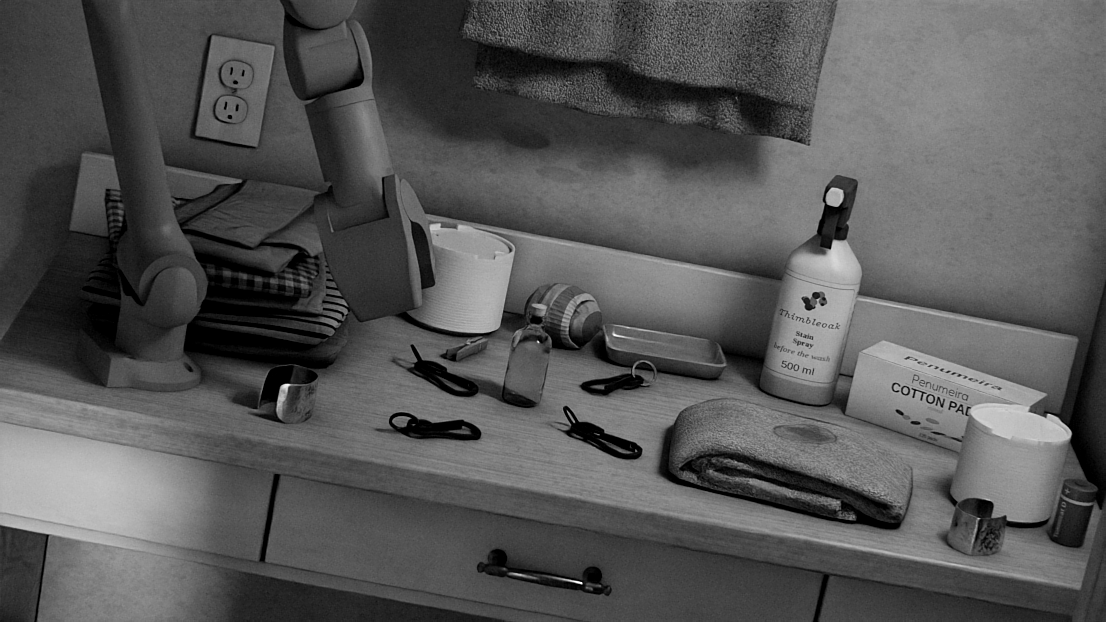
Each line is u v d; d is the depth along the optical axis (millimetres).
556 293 3189
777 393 3169
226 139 3263
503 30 3109
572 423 2954
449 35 3231
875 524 2850
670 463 2865
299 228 3061
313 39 2794
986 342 3279
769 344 3173
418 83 3247
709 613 2836
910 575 2789
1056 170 3260
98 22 2725
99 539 2838
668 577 2826
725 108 3164
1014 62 3227
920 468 3036
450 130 3261
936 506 2933
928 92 3238
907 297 3305
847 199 3092
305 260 3068
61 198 3291
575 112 3253
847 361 3288
